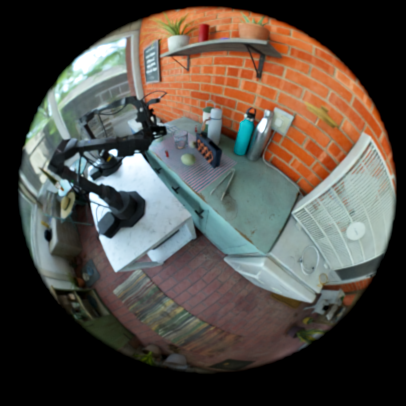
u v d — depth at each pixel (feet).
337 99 0.400
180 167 1.802
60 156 0.352
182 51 0.921
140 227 1.485
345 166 0.563
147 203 1.705
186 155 1.676
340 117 0.538
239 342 1.244
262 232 1.307
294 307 1.956
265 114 1.259
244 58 0.878
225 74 1.339
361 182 0.421
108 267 2.709
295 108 1.039
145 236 1.423
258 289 2.792
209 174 1.754
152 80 2.509
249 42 0.377
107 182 1.869
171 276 3.019
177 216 1.632
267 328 1.565
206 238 3.853
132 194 1.737
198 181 1.671
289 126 1.299
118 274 2.668
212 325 1.945
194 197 1.857
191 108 2.554
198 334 1.631
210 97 1.961
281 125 1.326
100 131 3.246
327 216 0.917
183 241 3.096
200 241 3.782
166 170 2.163
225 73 1.319
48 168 0.267
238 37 0.505
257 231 1.314
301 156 1.447
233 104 1.751
